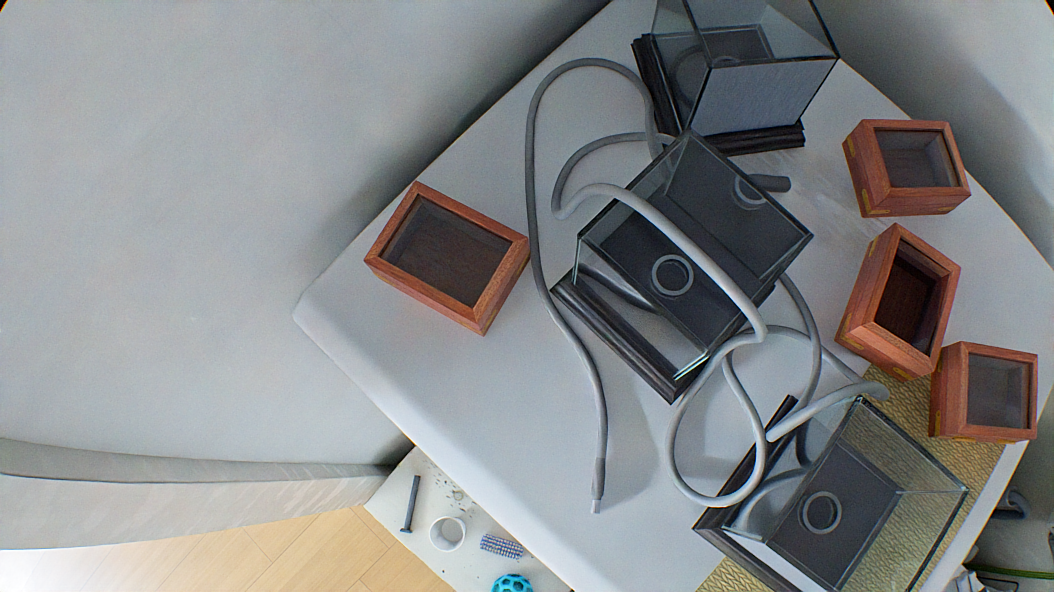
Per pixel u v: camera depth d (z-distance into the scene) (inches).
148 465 20.94
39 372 13.59
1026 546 41.82
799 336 19.26
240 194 16.41
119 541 20.64
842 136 21.28
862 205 20.28
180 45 11.18
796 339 19.38
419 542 50.59
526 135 21.23
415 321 20.05
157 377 18.88
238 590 59.55
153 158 12.80
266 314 22.16
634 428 19.05
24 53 7.80
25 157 9.45
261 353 23.89
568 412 19.23
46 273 11.95
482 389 19.47
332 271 20.54
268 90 14.42
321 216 20.62
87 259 12.96
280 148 16.43
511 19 20.71
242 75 13.33
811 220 20.51
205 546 60.73
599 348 19.67
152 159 12.79
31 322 12.34
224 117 13.84
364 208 22.54
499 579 49.09
